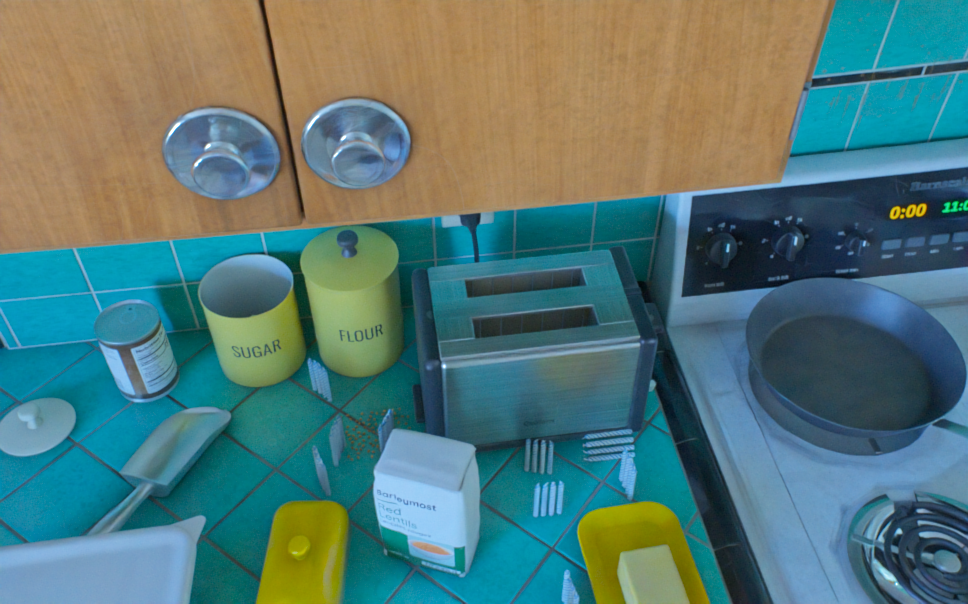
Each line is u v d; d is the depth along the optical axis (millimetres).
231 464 1173
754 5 759
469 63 753
